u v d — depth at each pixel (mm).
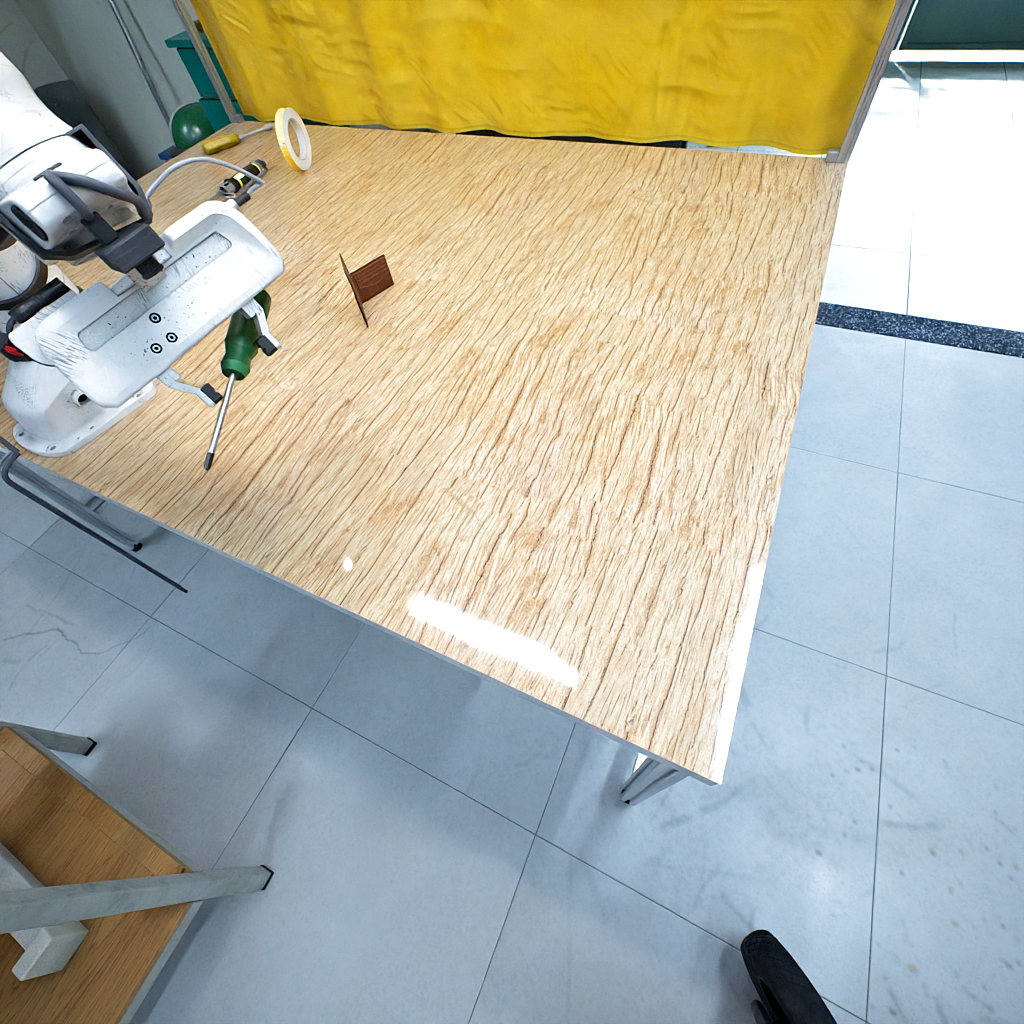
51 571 1536
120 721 1245
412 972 916
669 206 918
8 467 709
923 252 1929
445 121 1215
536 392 682
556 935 923
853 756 1027
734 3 859
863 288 1850
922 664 1110
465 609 514
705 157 1009
